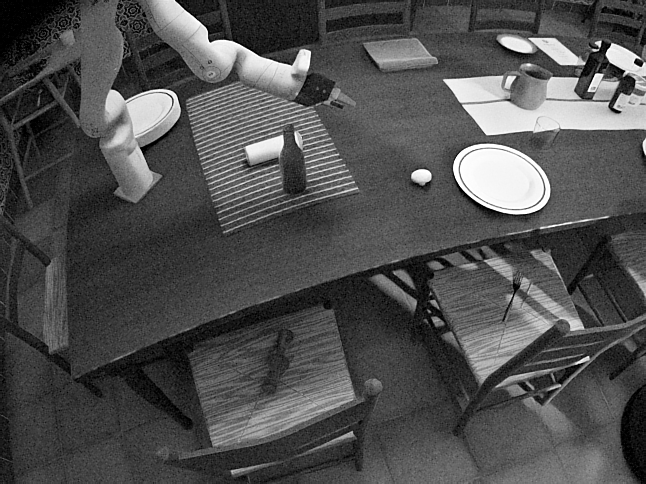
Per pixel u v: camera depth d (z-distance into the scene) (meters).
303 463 1.679
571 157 1.200
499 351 1.342
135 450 1.644
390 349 1.808
